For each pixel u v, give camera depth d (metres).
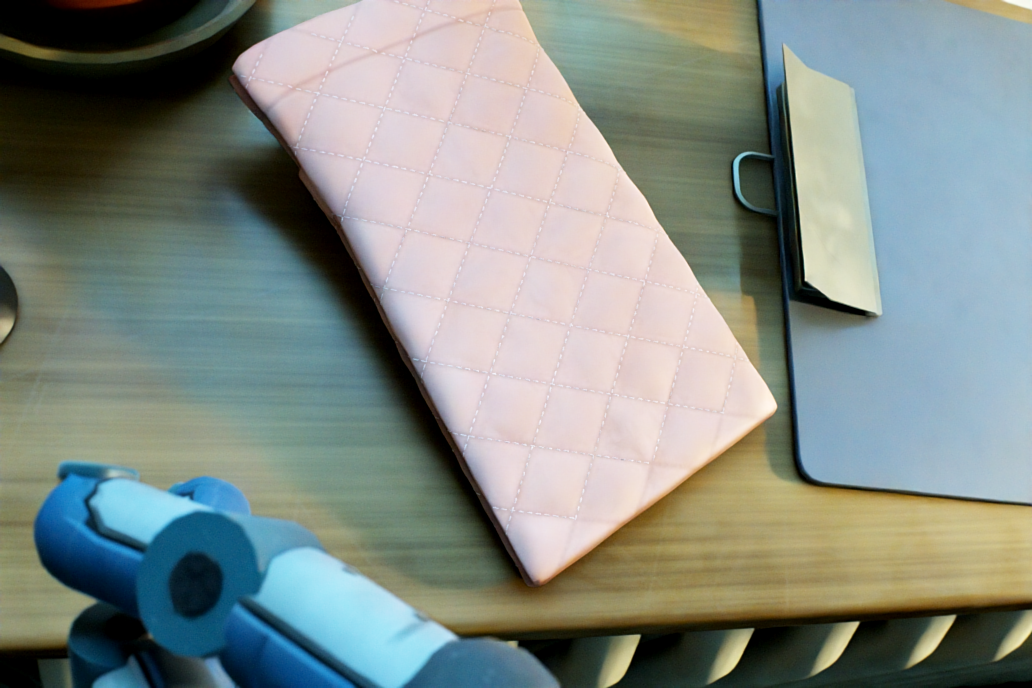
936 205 0.412
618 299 0.337
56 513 0.129
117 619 0.137
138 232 0.323
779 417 0.360
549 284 0.330
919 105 0.431
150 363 0.309
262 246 0.332
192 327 0.316
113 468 0.134
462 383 0.312
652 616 0.322
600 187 0.346
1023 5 0.480
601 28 0.404
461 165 0.330
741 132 0.403
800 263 0.376
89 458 0.294
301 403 0.316
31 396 0.296
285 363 0.320
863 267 0.383
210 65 0.351
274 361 0.319
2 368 0.296
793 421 0.359
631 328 0.338
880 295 0.387
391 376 0.327
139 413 0.302
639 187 0.380
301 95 0.318
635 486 0.324
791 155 0.394
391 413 0.323
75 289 0.311
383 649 0.112
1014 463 0.376
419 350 0.312
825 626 0.534
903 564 0.351
